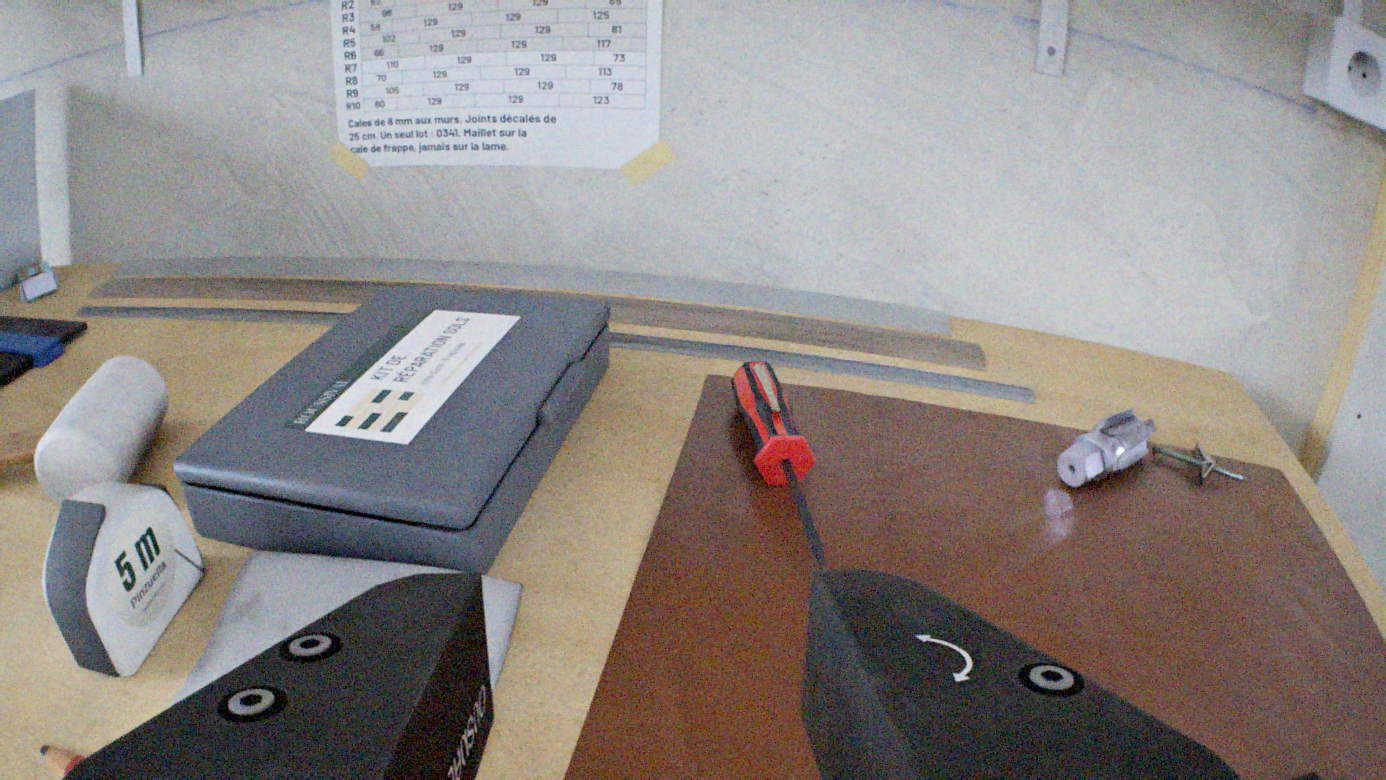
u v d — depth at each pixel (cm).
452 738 10.0
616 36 58.3
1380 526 57.8
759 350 55.1
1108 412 50.4
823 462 43.8
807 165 61.1
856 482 42.2
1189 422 49.9
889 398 50.1
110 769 6.8
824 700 11.1
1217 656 30.9
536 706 30.0
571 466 43.4
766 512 40.1
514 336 45.9
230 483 34.7
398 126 66.2
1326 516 40.4
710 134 61.5
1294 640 31.3
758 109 59.4
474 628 11.6
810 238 64.5
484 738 12.0
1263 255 53.5
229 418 38.3
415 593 11.4
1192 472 44.1
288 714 8.1
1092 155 54.2
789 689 30.6
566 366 43.5
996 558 37.2
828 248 64.6
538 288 65.0
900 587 11.4
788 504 40.7
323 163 69.6
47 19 64.1
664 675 31.3
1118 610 33.9
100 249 80.5
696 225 66.1
